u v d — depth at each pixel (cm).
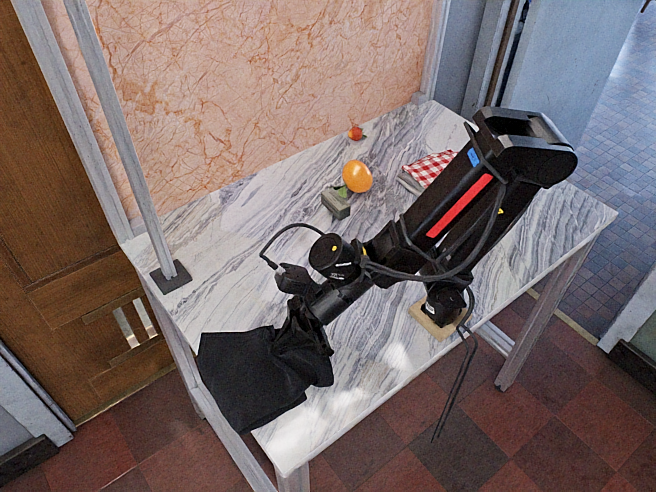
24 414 139.5
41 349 135.9
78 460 155.0
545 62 184.2
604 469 157.4
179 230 105.8
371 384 83.8
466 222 75.5
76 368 148.5
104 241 127.6
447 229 71.6
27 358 134.8
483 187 66.7
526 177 64.3
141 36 83.5
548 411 169.6
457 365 180.1
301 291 75.9
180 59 90.2
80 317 137.7
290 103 112.9
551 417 168.2
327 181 117.4
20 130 99.2
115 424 162.7
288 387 81.9
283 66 105.5
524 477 155.2
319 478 153.4
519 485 153.6
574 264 122.7
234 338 88.8
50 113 100.8
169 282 95.2
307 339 82.5
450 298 82.0
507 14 159.1
